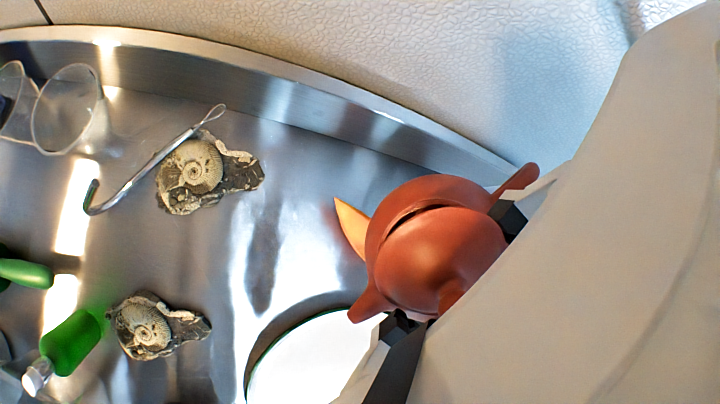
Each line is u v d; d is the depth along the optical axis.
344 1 0.138
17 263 0.093
